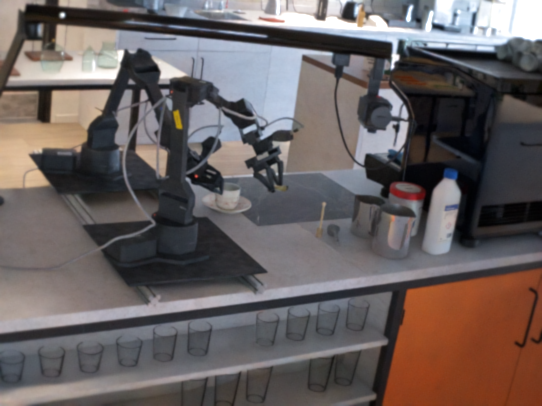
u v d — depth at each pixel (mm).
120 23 2046
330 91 5301
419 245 2736
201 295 2222
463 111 2688
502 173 2688
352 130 5138
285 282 2359
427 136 2839
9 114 6539
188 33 2073
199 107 6465
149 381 2231
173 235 2305
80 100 6636
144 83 2613
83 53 4727
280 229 2710
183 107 2216
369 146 5157
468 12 8257
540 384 3109
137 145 6359
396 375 2684
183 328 2473
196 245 2394
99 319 2083
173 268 2260
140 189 2773
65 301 2089
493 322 2831
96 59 4640
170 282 2193
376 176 3092
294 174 3227
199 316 2230
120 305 2112
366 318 2708
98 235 2390
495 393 2984
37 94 6597
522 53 3044
